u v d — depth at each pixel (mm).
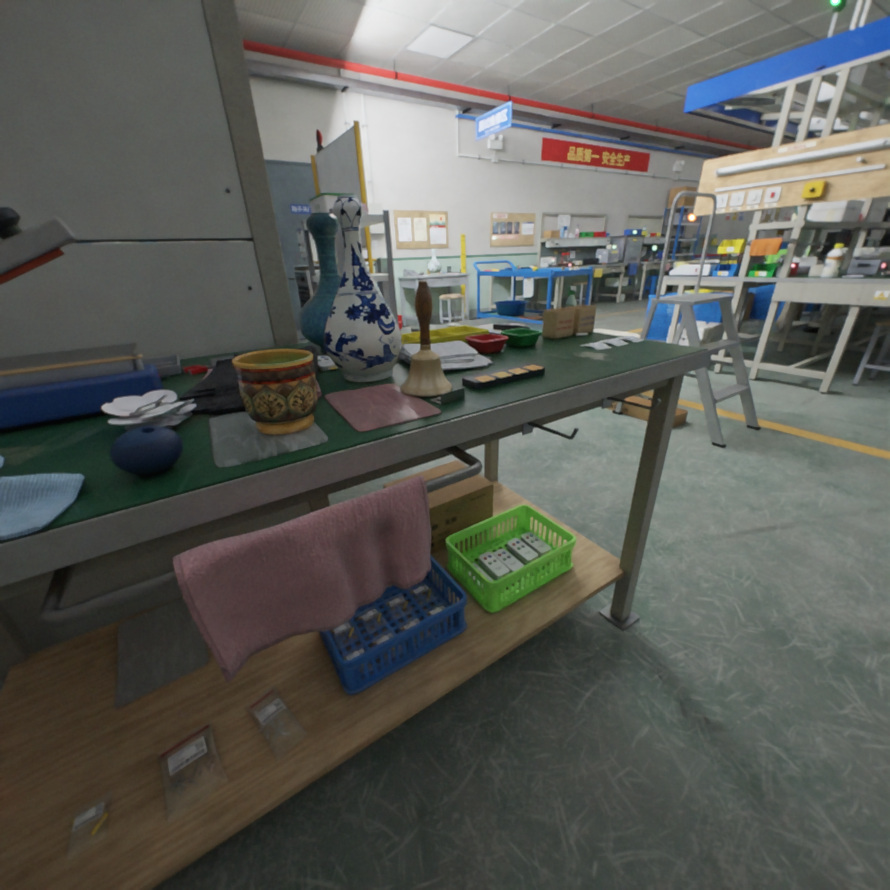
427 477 1256
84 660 889
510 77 5373
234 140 844
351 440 460
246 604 382
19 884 566
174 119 787
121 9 704
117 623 979
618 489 1774
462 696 964
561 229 7130
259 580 381
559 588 1028
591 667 1019
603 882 671
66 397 537
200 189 844
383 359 656
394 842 727
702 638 1082
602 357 775
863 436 2163
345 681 790
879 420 2347
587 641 1087
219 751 712
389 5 3750
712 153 8840
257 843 733
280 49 4146
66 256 772
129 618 992
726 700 932
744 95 2793
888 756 819
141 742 730
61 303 790
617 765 823
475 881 678
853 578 1255
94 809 634
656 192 8386
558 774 812
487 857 704
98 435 503
